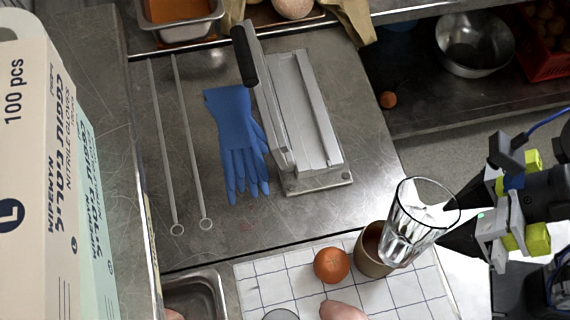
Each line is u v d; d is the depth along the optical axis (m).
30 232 0.304
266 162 0.992
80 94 0.504
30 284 0.290
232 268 0.898
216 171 0.980
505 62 1.850
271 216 0.943
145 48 1.105
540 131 2.097
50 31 0.538
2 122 0.336
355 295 0.882
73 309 0.333
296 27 1.142
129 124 0.491
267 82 0.883
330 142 0.965
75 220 0.368
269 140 0.839
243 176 0.965
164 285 0.827
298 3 1.105
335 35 1.135
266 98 0.871
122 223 0.446
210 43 1.117
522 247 0.505
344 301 0.877
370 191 0.970
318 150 0.975
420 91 1.925
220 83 1.071
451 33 2.006
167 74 1.077
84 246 0.369
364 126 1.034
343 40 1.130
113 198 0.456
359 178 0.982
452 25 1.991
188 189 0.962
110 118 0.493
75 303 0.339
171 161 0.987
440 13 1.216
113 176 0.466
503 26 1.920
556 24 1.979
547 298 0.866
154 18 1.119
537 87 1.949
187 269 0.906
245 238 0.923
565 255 0.805
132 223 0.447
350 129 1.030
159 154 0.993
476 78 1.959
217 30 1.133
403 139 2.063
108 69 0.518
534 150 0.584
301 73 1.037
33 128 0.335
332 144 0.963
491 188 0.596
